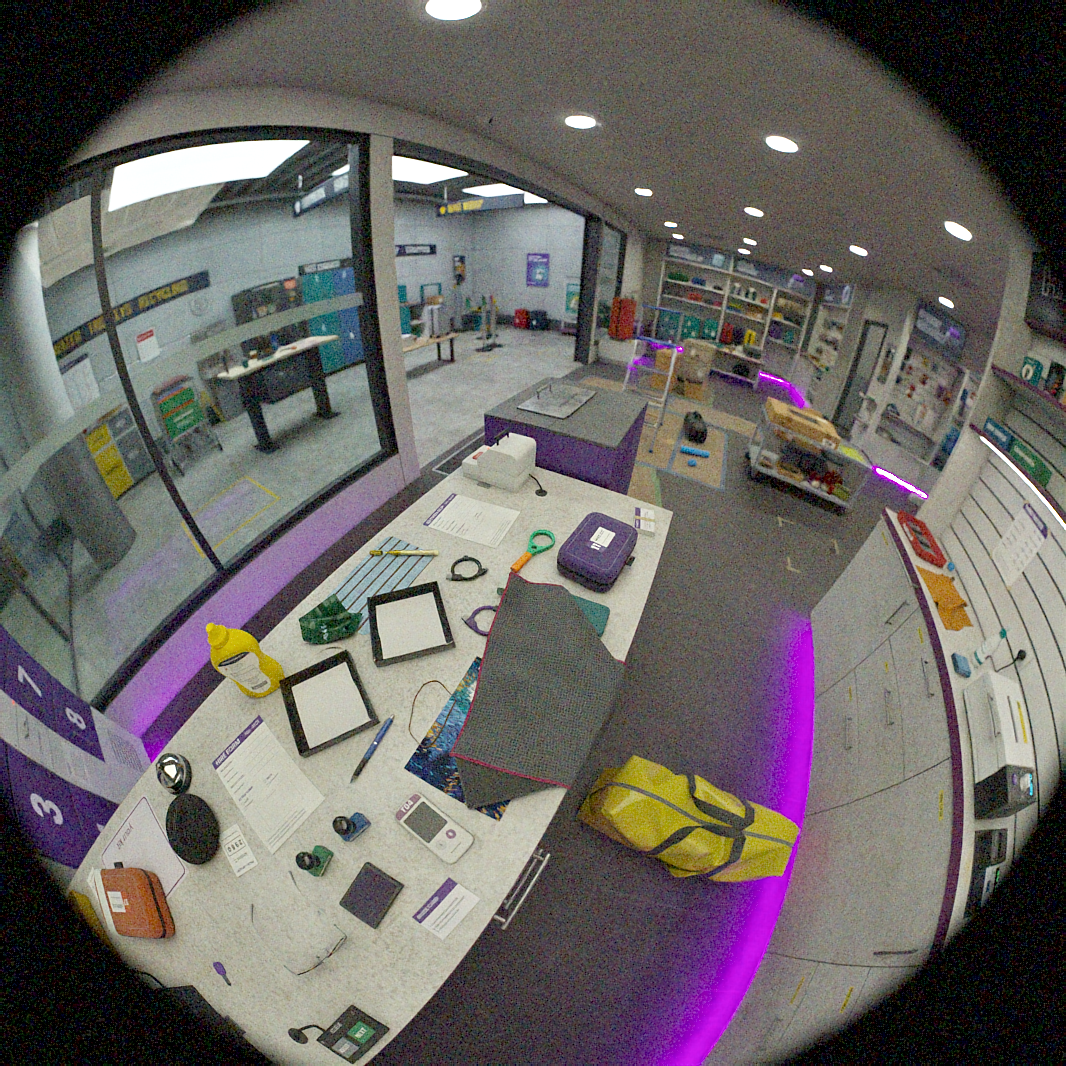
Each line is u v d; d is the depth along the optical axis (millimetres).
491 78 753
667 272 6517
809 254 2970
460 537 836
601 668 576
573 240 6190
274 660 512
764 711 1308
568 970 550
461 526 865
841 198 1051
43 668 357
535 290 7381
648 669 1528
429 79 702
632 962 552
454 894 300
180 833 225
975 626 548
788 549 2174
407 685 551
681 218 3583
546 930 687
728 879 664
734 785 1065
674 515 2416
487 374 4744
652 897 759
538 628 629
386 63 495
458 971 534
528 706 504
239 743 410
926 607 671
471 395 4061
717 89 557
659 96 773
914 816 325
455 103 993
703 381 4743
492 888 313
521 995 464
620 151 1664
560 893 803
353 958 191
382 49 387
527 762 445
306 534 1854
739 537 2258
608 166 2062
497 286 7710
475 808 404
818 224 1767
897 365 2540
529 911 747
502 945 635
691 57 388
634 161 1828
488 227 6711
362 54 383
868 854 393
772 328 5822
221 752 388
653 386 4670
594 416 1088
